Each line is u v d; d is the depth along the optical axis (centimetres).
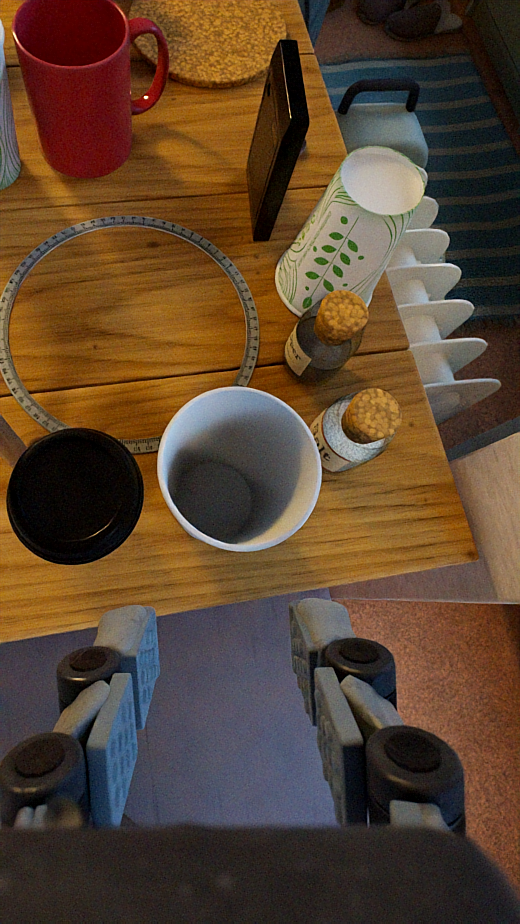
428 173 146.7
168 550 33.5
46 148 41.5
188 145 45.2
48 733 8.3
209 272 40.9
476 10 169.9
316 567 33.8
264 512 30.9
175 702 42.0
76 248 40.8
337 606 11.9
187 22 49.4
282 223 43.1
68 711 9.4
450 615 106.9
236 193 44.1
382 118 65.2
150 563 33.1
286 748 41.5
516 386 126.3
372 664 9.5
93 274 40.1
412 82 63.2
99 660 10.2
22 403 36.0
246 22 50.0
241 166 44.8
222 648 43.7
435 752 7.3
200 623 44.2
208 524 33.7
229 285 40.6
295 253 37.4
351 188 31.3
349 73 157.7
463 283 134.7
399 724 8.6
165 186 43.5
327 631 10.8
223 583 33.1
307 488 25.3
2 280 39.3
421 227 68.6
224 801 40.0
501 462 33.8
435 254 66.3
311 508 24.0
